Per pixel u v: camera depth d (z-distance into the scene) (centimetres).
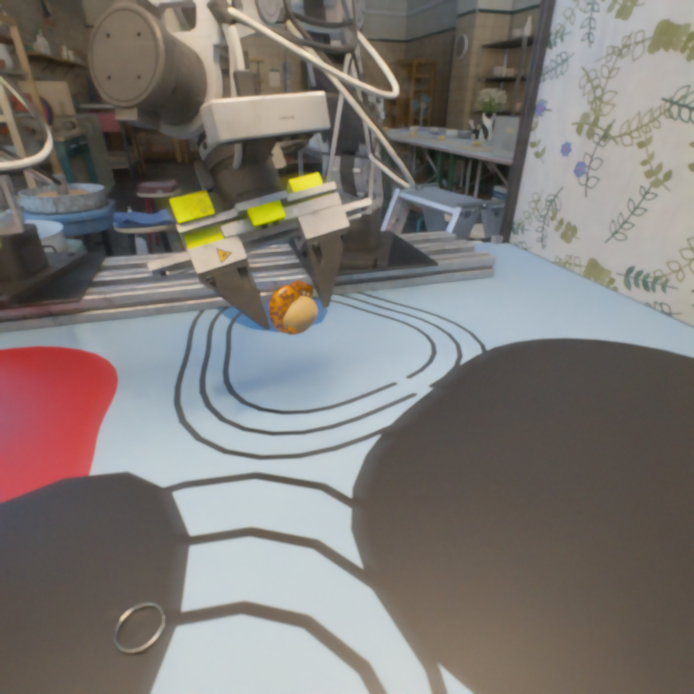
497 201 152.7
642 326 65.0
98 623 27.7
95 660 25.9
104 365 54.4
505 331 63.3
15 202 63.6
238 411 46.6
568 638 27.1
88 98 691.9
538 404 48.1
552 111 84.3
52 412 46.2
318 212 38.1
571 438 43.3
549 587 30.0
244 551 32.2
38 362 54.9
